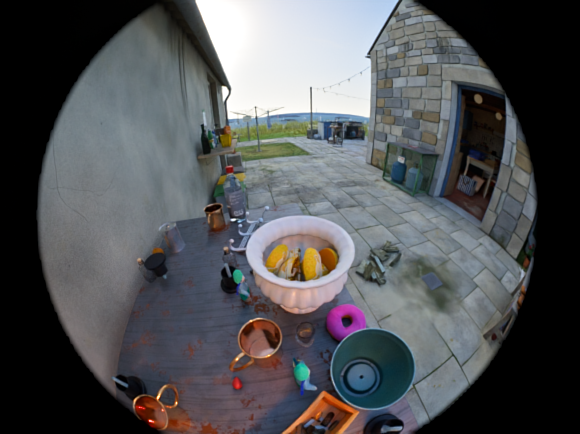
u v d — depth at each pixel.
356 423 0.199
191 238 0.759
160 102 0.829
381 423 0.167
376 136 4.004
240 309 0.467
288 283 0.319
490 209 1.627
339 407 0.215
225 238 0.754
